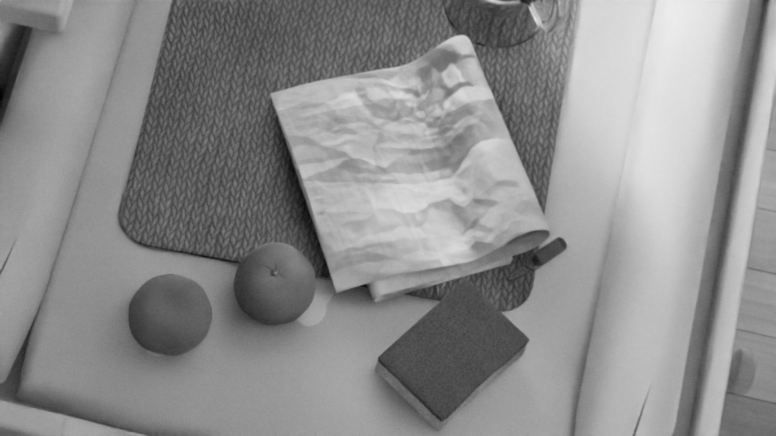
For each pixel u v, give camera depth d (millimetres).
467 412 1288
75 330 1309
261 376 1297
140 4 1403
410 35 1390
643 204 1313
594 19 1399
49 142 1326
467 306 1287
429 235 1320
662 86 1347
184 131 1361
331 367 1300
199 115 1366
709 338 1318
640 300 1283
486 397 1292
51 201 1315
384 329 1310
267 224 1335
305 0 1400
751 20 1430
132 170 1350
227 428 1283
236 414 1287
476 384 1269
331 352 1304
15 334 1292
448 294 1290
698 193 1316
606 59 1386
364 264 1308
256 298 1282
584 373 1295
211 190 1344
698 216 1311
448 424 1285
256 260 1288
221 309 1315
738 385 1415
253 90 1373
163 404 1290
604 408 1260
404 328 1311
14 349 1295
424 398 1266
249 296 1284
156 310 1273
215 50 1385
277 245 1295
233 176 1348
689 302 1289
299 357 1303
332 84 1359
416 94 1364
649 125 1337
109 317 1313
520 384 1296
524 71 1379
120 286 1321
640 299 1283
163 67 1380
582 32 1395
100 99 1361
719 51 1354
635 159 1335
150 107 1368
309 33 1390
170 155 1354
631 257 1299
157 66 1380
